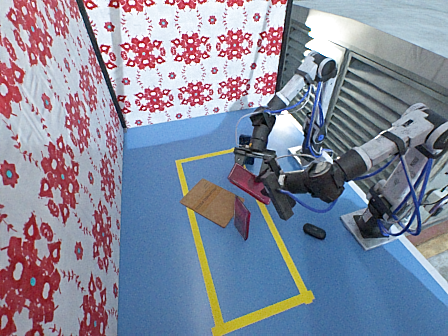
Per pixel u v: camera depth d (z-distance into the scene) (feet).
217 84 3.997
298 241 2.491
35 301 1.043
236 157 2.557
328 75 2.424
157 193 2.953
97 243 1.873
